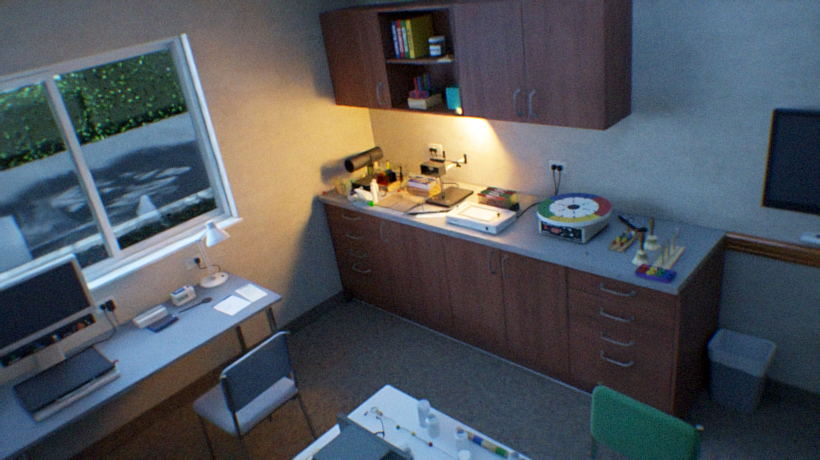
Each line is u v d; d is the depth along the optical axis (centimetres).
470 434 226.1
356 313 453.7
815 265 276.7
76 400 284.2
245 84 372.2
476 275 354.5
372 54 378.8
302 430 349.3
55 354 304.5
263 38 374.5
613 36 278.2
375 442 200.9
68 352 324.0
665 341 282.8
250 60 371.3
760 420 305.3
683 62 281.9
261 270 409.6
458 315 381.4
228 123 369.4
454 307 380.9
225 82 362.4
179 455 345.5
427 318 405.5
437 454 223.1
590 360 320.1
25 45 284.7
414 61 358.6
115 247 344.8
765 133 270.0
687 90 285.8
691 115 289.3
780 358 307.9
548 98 305.0
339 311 459.8
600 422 232.4
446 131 403.7
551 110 306.7
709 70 275.4
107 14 307.7
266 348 290.6
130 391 359.2
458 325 385.5
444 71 379.5
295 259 428.6
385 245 404.4
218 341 396.5
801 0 240.6
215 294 358.4
